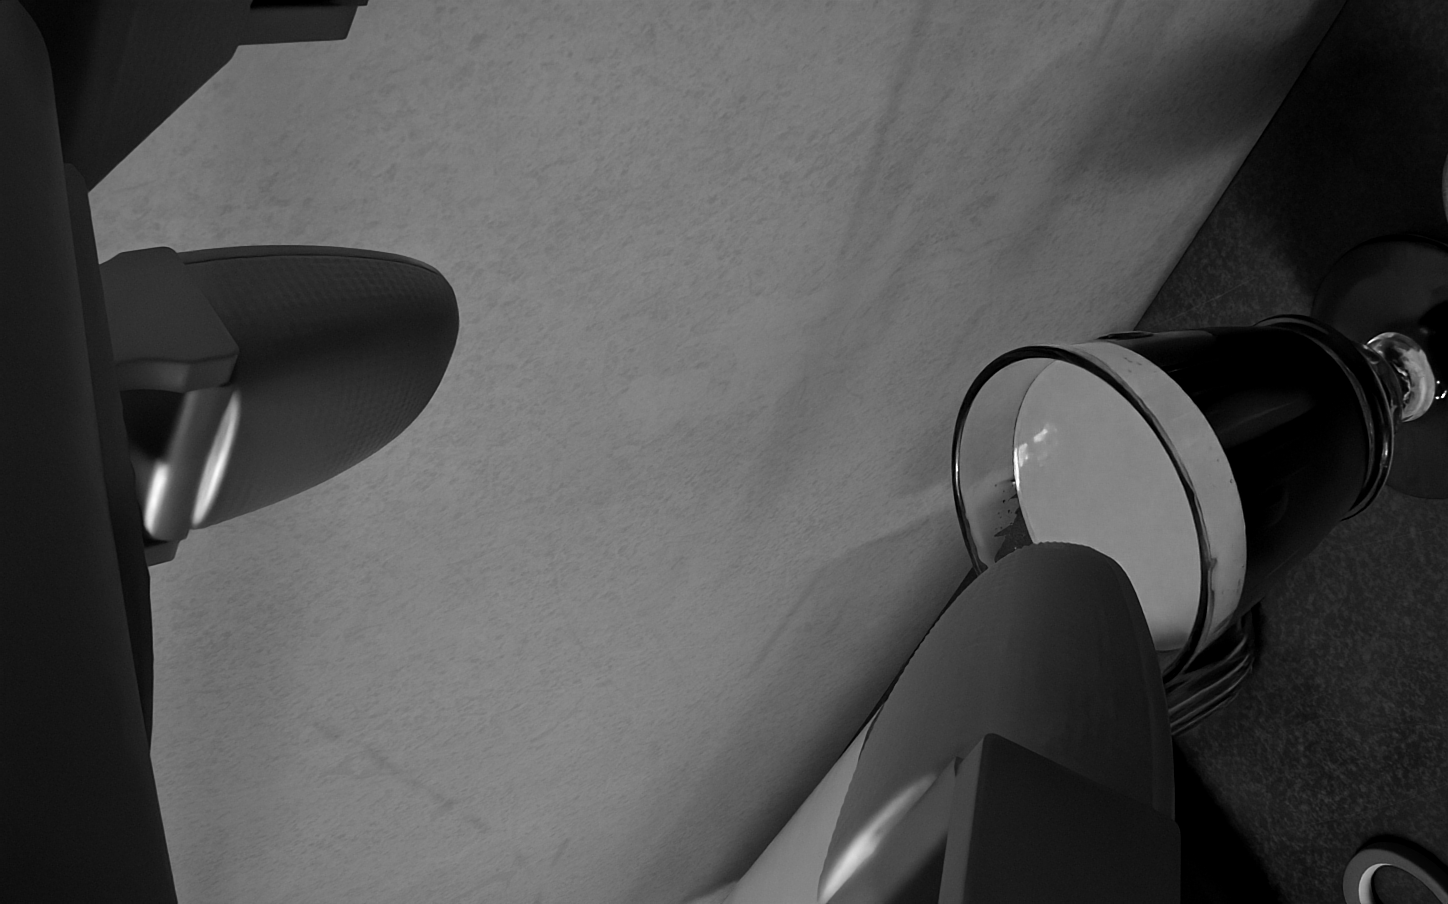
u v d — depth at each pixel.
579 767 0.645
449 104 0.304
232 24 0.095
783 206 0.395
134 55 0.081
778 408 0.482
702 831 0.827
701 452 0.478
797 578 0.604
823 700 0.750
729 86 0.346
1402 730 0.495
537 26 0.299
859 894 0.103
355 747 0.515
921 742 0.102
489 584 0.473
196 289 0.136
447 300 0.159
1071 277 0.519
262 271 0.143
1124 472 0.389
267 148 0.287
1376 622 0.493
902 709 0.110
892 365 0.500
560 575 0.494
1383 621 0.491
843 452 0.533
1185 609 0.384
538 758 0.612
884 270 0.449
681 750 0.697
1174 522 0.379
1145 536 0.389
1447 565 0.464
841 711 0.782
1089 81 0.425
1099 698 0.104
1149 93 0.448
